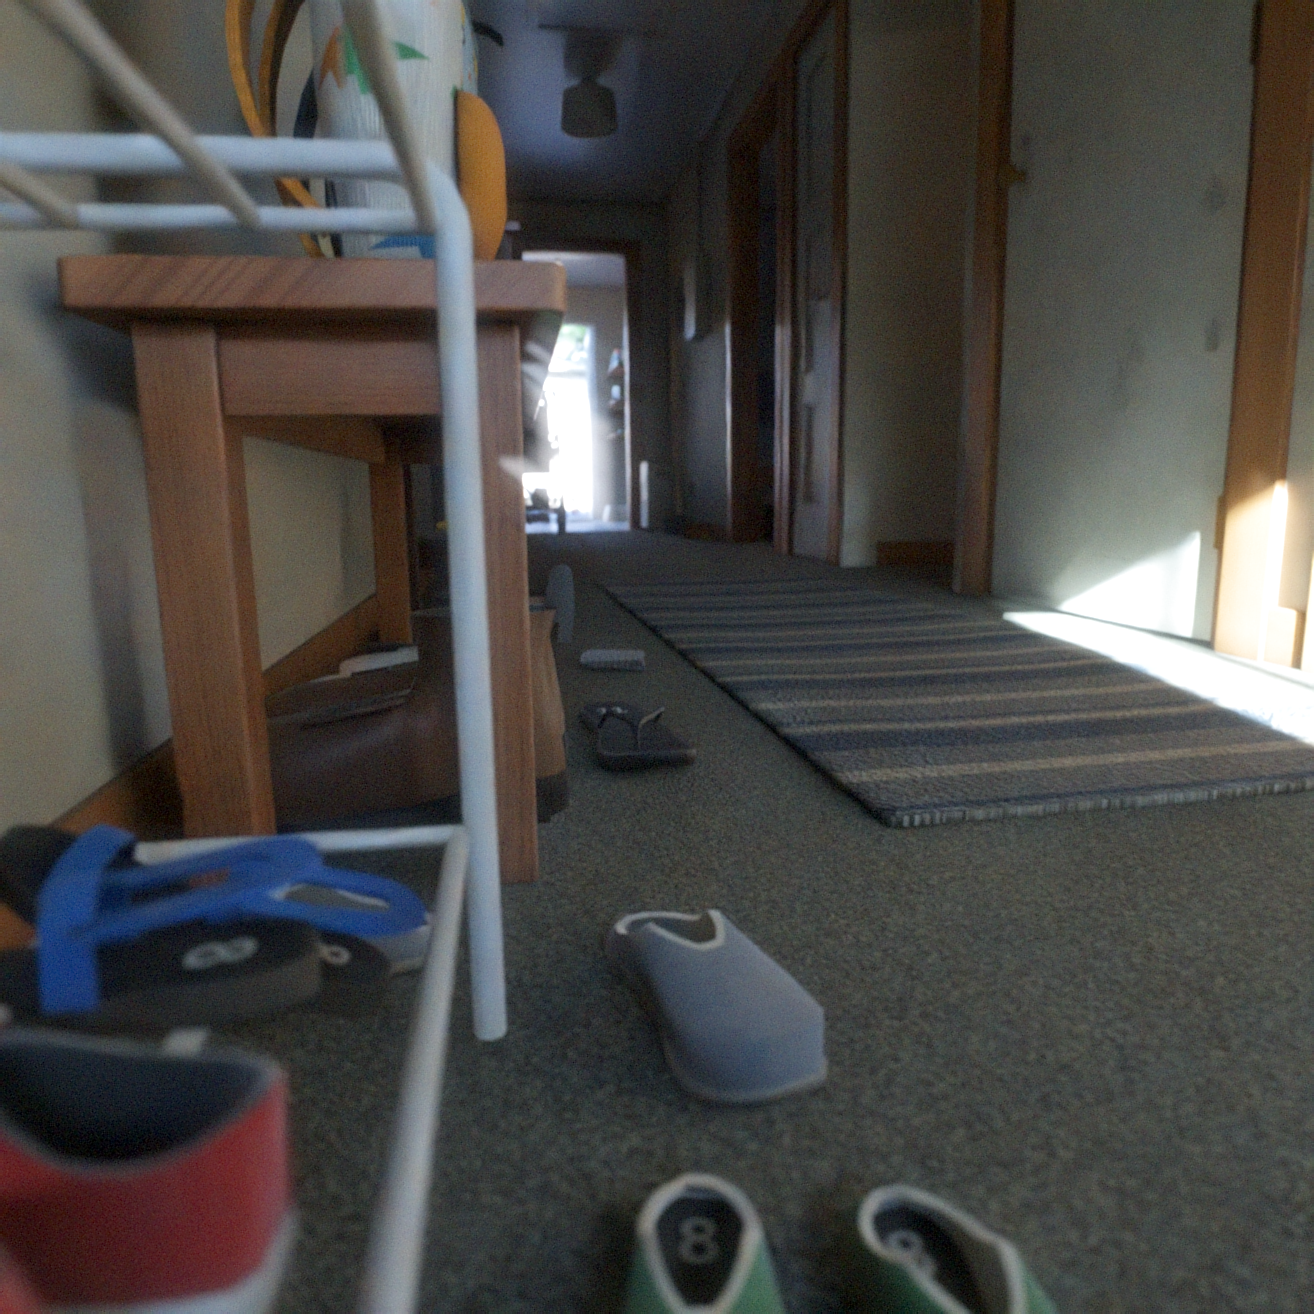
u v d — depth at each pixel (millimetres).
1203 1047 454
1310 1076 428
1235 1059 443
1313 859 682
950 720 1093
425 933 545
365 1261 332
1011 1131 397
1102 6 1790
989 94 2198
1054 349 2018
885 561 3414
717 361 5311
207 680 601
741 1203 332
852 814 797
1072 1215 349
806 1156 385
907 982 522
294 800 701
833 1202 359
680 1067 430
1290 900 615
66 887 270
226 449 586
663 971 461
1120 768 882
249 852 297
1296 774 853
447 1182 372
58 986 261
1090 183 1862
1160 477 1700
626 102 4964
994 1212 352
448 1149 391
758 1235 302
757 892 644
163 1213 175
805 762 952
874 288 3247
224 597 594
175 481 577
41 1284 170
